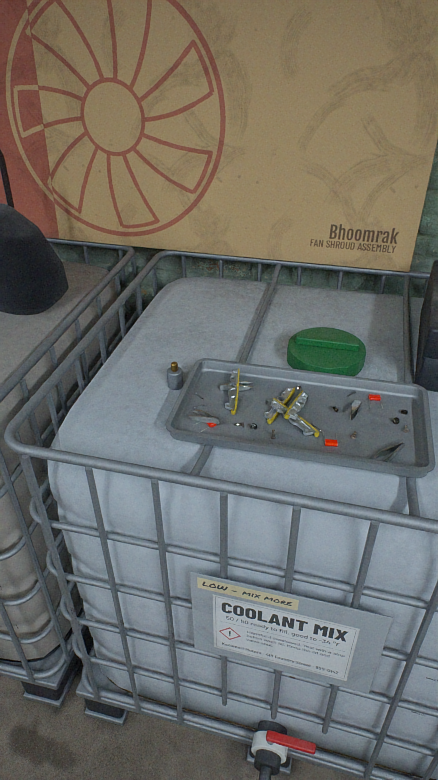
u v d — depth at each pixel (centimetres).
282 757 145.0
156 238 177.8
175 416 112.1
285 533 102.6
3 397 118.5
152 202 172.1
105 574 128.7
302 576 106.3
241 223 168.5
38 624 162.7
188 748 167.1
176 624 132.1
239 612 115.7
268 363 135.2
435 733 130.8
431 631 108.3
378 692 127.4
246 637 120.8
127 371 132.9
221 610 117.0
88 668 152.2
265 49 144.9
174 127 159.6
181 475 98.0
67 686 179.7
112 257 202.0
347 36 139.4
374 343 142.6
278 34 142.6
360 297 162.5
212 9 143.6
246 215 166.9
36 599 156.7
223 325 150.7
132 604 132.0
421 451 106.1
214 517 105.3
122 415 119.6
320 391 121.8
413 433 110.4
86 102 162.4
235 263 191.1
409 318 148.6
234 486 95.8
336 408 115.0
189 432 107.1
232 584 110.3
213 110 154.9
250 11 141.8
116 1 148.2
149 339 144.7
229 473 105.7
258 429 111.7
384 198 155.3
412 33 136.0
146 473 99.1
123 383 129.0
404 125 145.7
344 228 161.9
